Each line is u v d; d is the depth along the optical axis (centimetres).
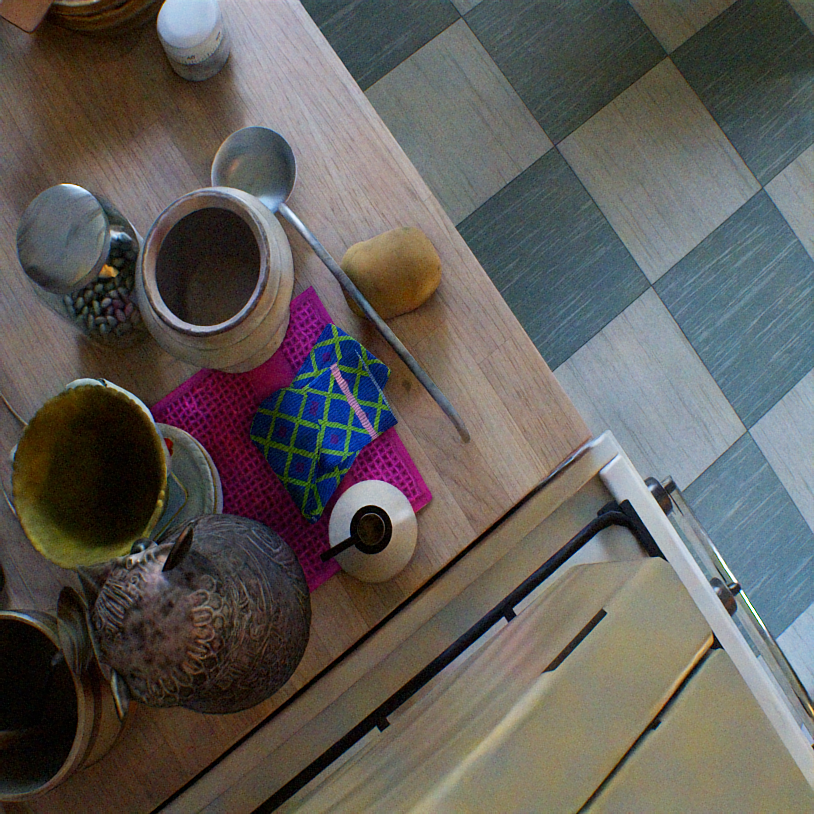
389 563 71.4
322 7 190.0
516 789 9.0
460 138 186.1
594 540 87.9
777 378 179.8
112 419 68.9
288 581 65.8
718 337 180.8
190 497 80.1
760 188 185.2
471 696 11.9
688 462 177.4
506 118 186.7
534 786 9.1
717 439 178.0
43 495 66.8
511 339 87.4
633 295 181.9
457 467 85.7
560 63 188.5
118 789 81.5
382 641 85.3
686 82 188.3
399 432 86.1
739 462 177.5
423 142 185.9
